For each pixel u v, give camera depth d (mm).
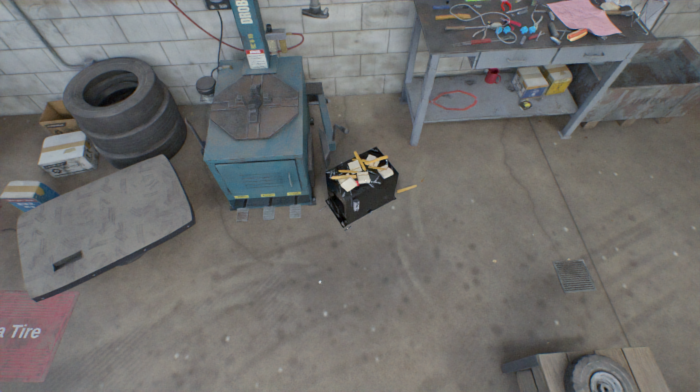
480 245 2325
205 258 2305
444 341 2027
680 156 2669
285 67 2335
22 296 2190
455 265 2257
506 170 2627
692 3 2521
